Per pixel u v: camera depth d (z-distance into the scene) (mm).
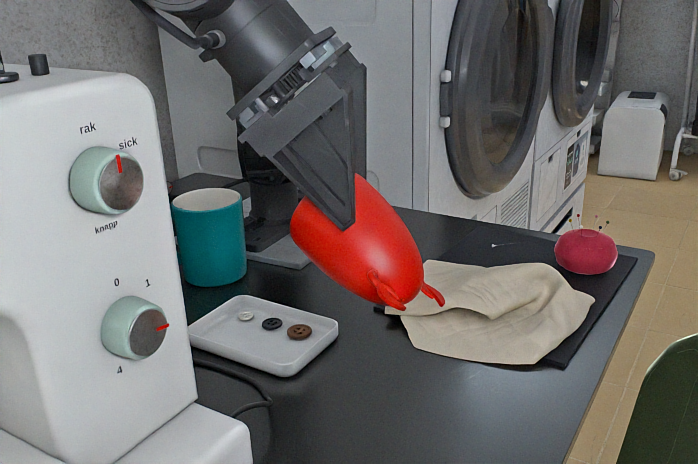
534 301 683
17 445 394
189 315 709
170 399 450
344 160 436
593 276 752
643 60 3629
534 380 582
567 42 1557
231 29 422
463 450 503
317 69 440
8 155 321
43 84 348
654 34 3558
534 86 1416
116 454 417
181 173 1409
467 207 1284
